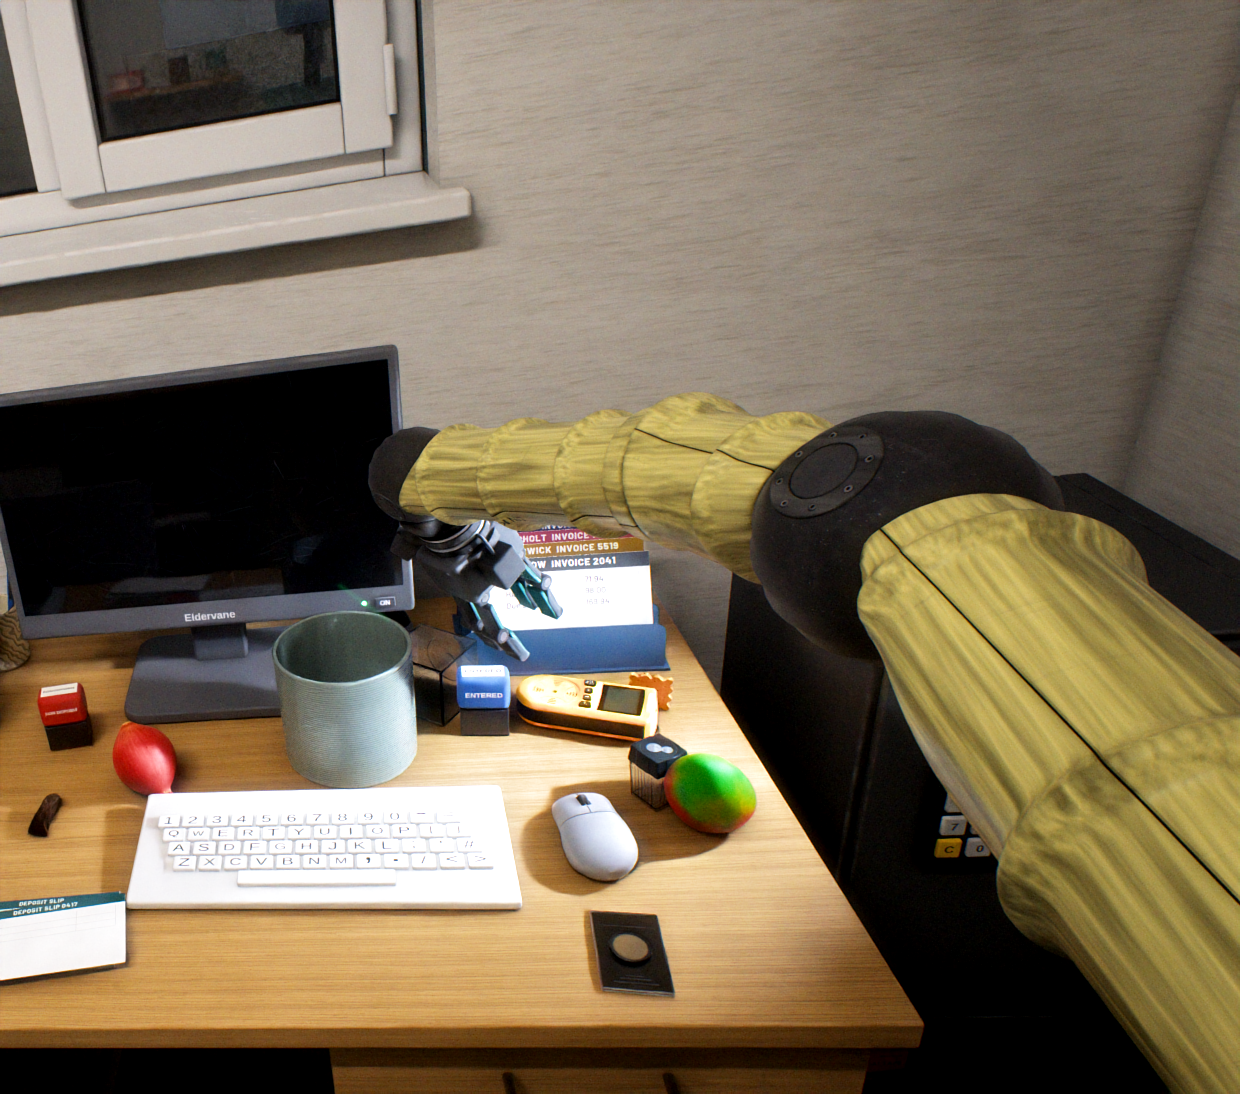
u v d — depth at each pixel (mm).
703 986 818
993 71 1068
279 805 1061
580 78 1117
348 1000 860
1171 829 278
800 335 1214
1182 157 1083
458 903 920
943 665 361
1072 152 1093
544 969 856
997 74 1068
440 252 1220
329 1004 860
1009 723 330
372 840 998
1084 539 369
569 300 1228
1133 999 277
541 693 1132
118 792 1155
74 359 1339
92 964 923
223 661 1333
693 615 1403
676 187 1156
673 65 1100
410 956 890
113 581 1263
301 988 879
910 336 1200
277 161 1336
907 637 380
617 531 669
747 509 501
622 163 1151
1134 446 1227
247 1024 856
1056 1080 1331
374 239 1222
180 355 1319
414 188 1225
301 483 1181
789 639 1154
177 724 1253
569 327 1242
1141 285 1145
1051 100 1073
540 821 1007
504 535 962
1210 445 1120
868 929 1105
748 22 1074
